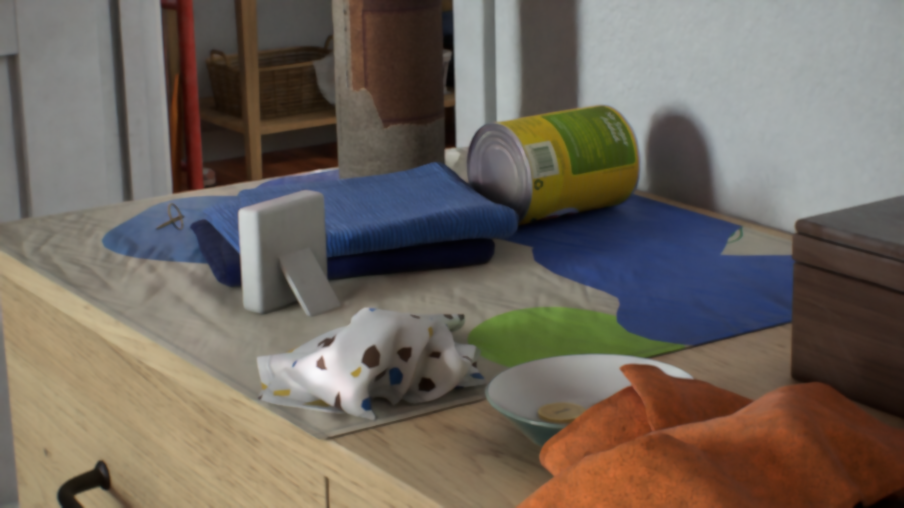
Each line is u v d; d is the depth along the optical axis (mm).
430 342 981
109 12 2368
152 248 1297
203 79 5360
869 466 833
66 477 1313
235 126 4921
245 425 1017
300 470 996
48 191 2323
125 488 1220
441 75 1432
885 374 951
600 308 1137
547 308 1140
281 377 996
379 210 1260
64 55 2298
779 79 1301
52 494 1345
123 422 1203
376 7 1387
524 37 1551
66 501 1195
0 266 1320
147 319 1137
